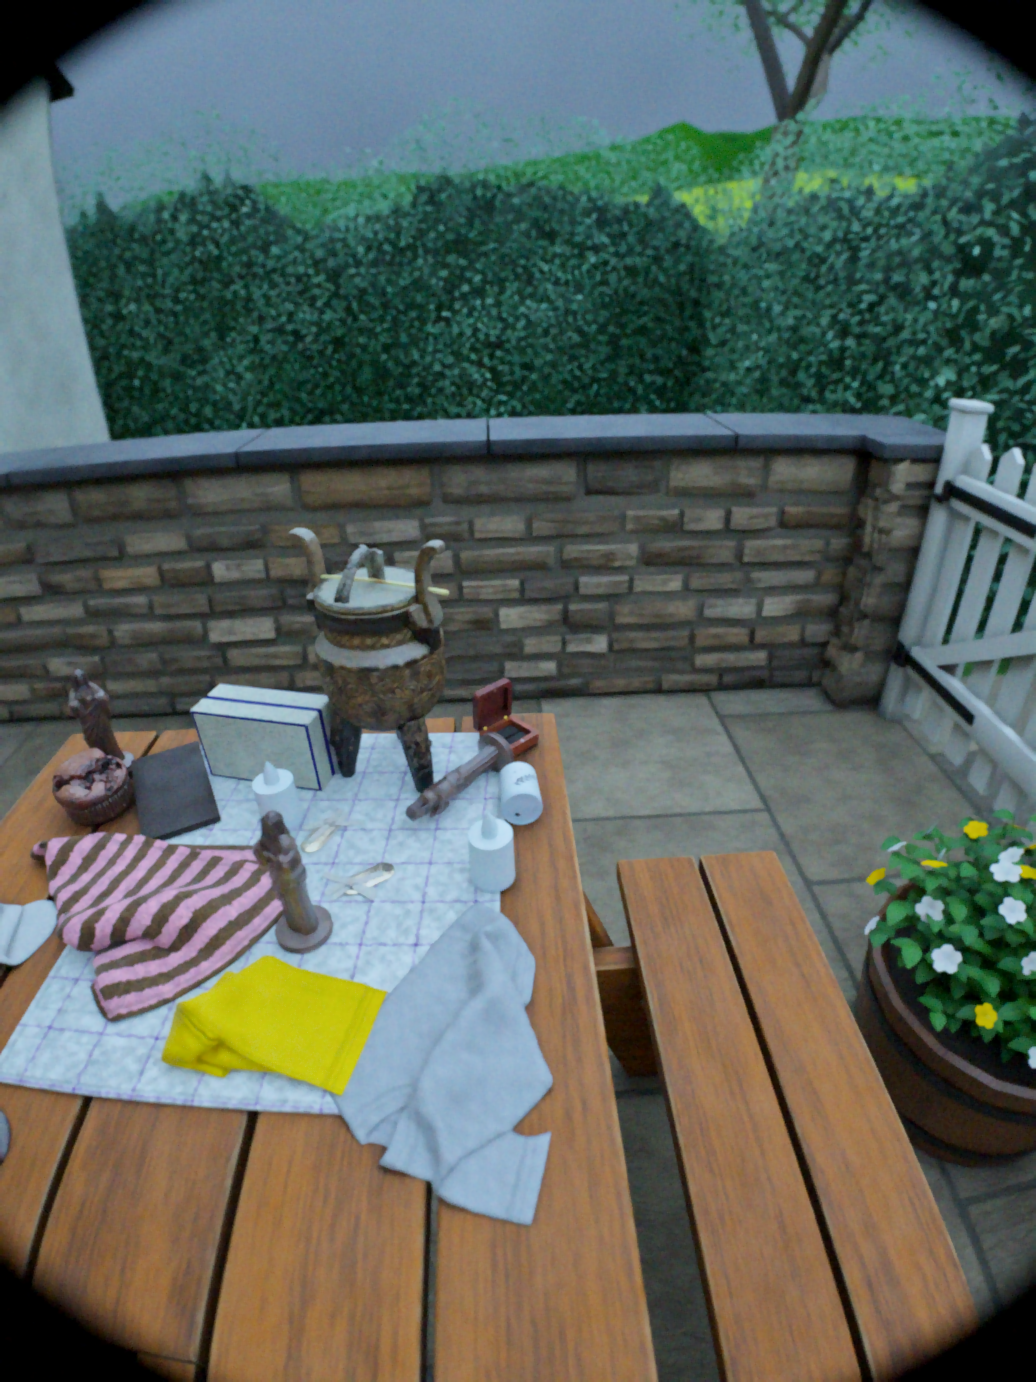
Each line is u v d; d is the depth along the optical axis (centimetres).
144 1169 44.6
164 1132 47.2
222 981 58.0
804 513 209.4
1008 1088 88.0
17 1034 52.9
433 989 58.0
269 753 80.0
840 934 149.9
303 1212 42.8
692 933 99.2
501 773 79.3
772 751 210.1
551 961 61.1
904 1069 102.6
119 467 185.9
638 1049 118.2
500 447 190.6
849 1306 58.1
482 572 214.8
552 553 211.9
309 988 57.8
